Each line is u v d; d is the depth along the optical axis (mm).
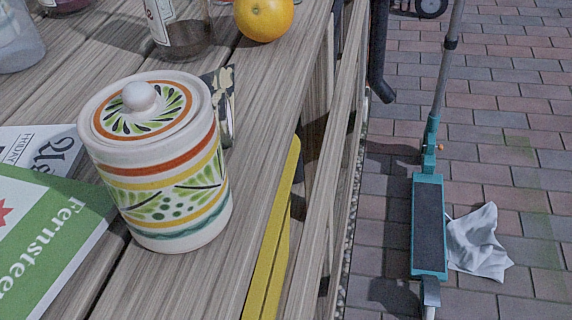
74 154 366
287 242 725
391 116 1815
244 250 296
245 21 447
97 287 287
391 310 1223
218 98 340
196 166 254
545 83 1902
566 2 2405
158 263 293
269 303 603
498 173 1554
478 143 1672
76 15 574
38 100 440
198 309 268
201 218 279
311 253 468
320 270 760
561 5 2384
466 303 1222
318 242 510
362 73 1657
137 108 245
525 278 1262
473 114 1791
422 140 1564
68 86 454
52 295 268
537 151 1616
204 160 257
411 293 1255
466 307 1213
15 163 363
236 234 306
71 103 432
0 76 478
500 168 1570
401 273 1302
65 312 272
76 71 474
